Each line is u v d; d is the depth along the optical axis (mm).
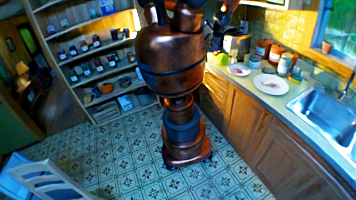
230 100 1188
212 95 1460
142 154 1611
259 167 1085
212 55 1337
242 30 1389
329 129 721
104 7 1237
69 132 1995
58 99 2833
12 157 702
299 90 812
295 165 712
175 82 701
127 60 1745
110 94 1773
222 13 668
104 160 1581
